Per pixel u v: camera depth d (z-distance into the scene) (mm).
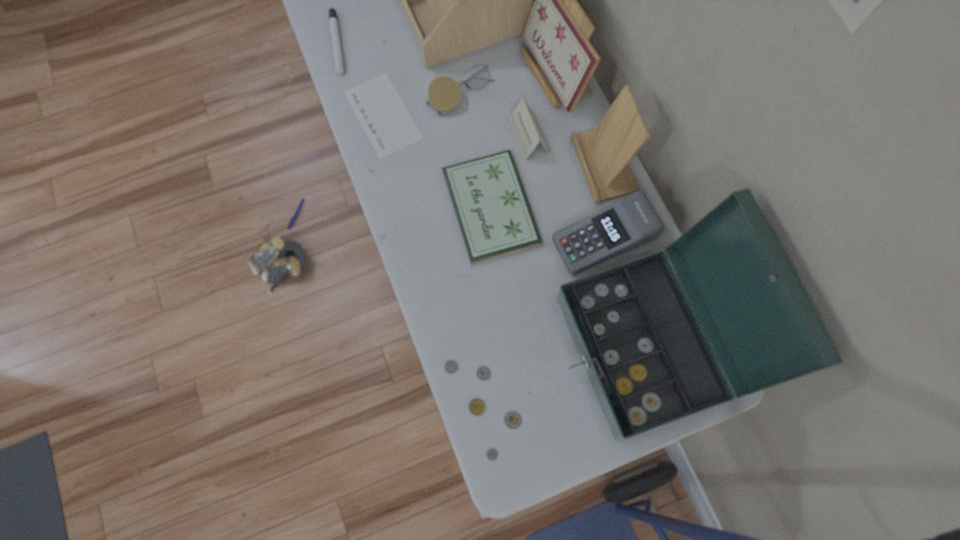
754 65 731
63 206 1869
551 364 958
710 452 1359
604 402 899
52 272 1801
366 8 1182
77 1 2119
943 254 573
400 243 1026
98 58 2043
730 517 1393
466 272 1008
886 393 724
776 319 803
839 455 870
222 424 1657
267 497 1596
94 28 2083
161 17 2095
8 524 1577
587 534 1555
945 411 646
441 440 1638
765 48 701
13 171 1909
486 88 1122
